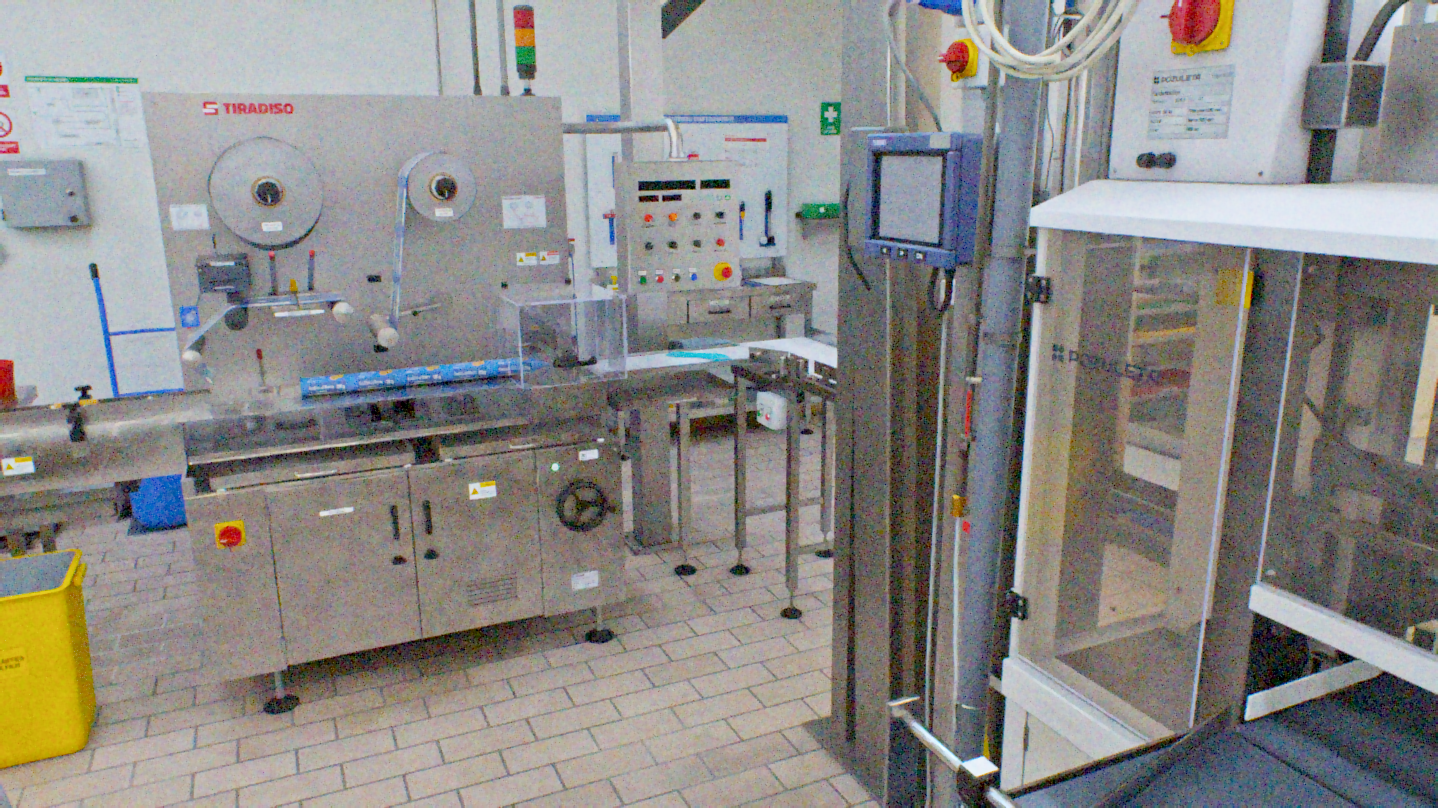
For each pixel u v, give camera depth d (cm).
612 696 304.6
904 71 189.8
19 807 255.7
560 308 353.0
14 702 268.6
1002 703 216.1
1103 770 119.6
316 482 284.8
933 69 215.2
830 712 294.9
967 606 178.1
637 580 386.0
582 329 547.2
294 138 306.1
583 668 321.2
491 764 271.6
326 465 285.3
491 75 498.1
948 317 227.9
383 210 321.4
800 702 300.3
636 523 420.0
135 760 275.0
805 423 601.5
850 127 241.7
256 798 258.3
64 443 273.0
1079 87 182.8
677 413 378.0
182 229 298.9
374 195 319.2
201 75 446.6
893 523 243.1
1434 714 130.9
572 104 518.0
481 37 492.2
